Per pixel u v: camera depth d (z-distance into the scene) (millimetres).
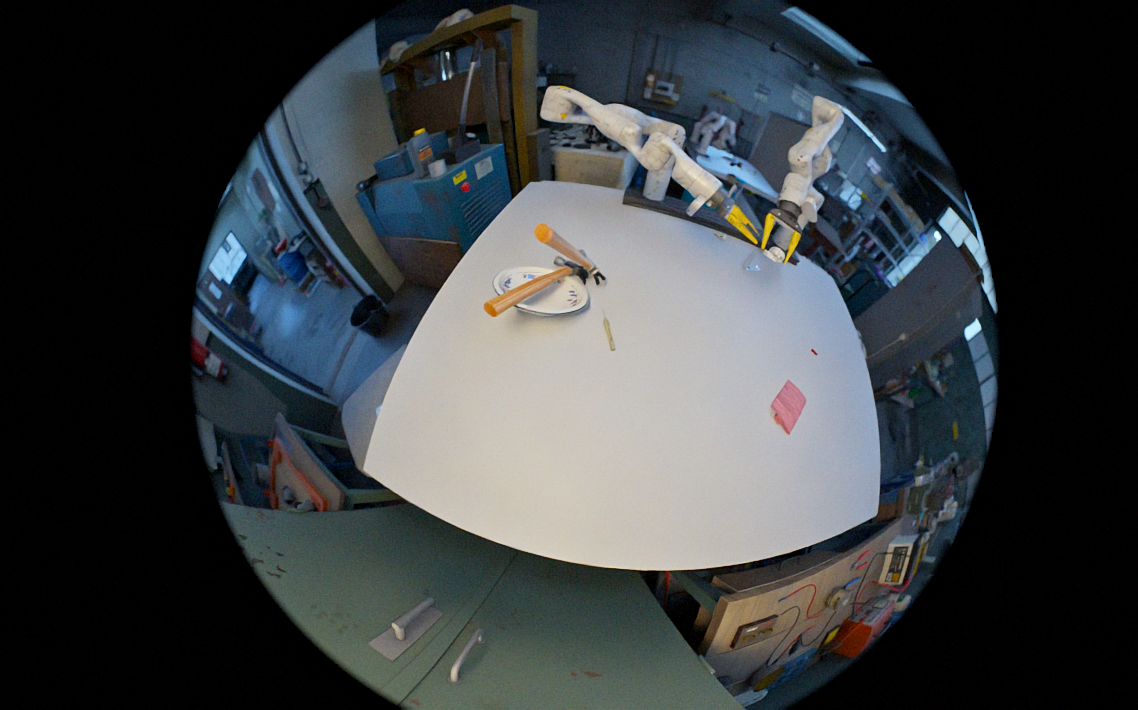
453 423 425
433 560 340
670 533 363
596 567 588
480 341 514
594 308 579
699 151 1785
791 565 333
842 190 2257
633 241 718
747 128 2286
